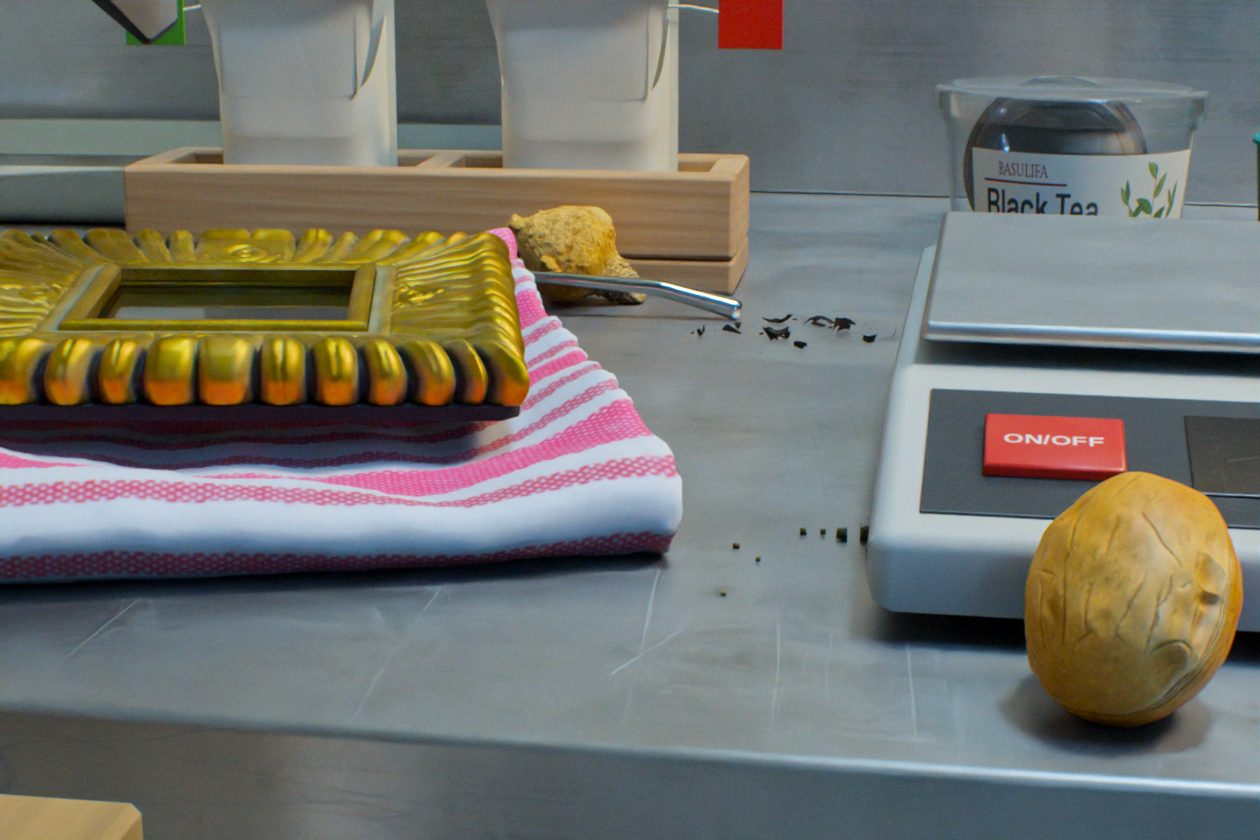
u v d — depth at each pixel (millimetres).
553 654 370
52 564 398
